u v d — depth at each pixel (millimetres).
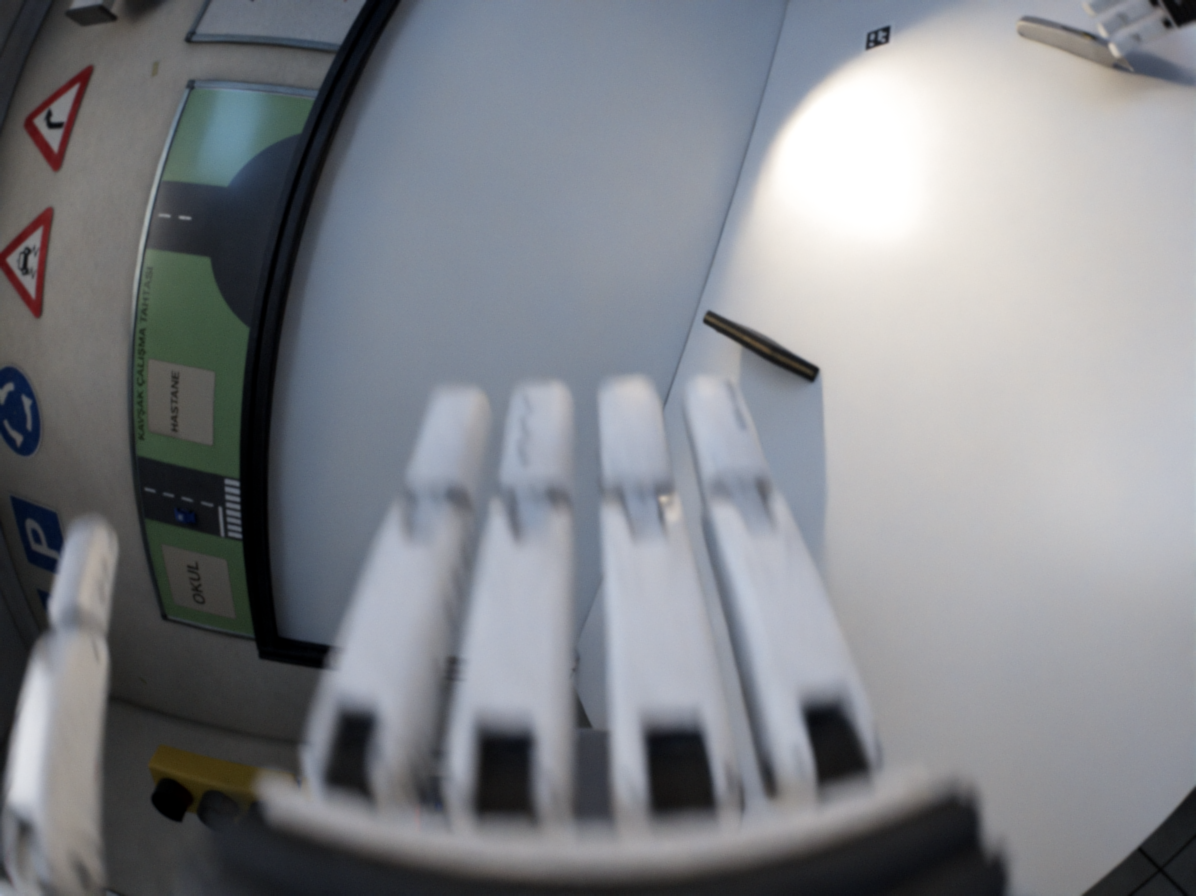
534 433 85
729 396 92
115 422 586
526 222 592
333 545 653
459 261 579
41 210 306
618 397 92
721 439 84
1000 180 257
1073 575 190
